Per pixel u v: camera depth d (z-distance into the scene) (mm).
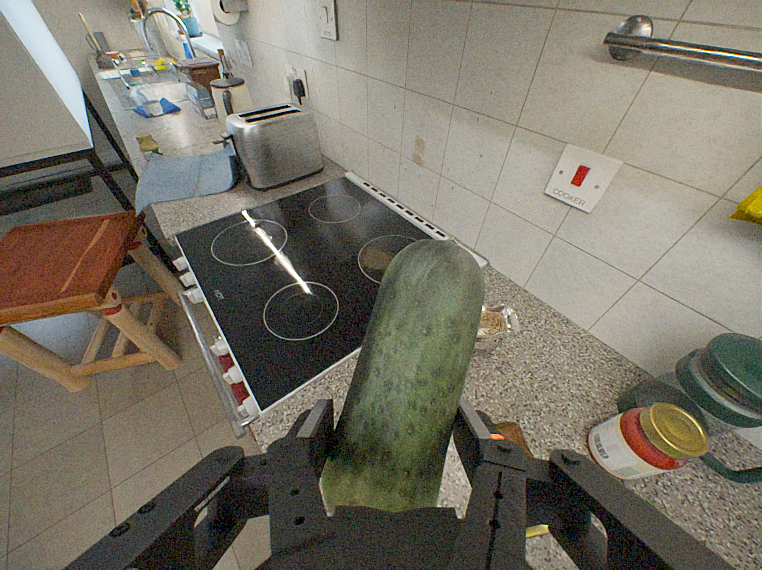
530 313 600
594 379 502
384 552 59
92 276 1051
